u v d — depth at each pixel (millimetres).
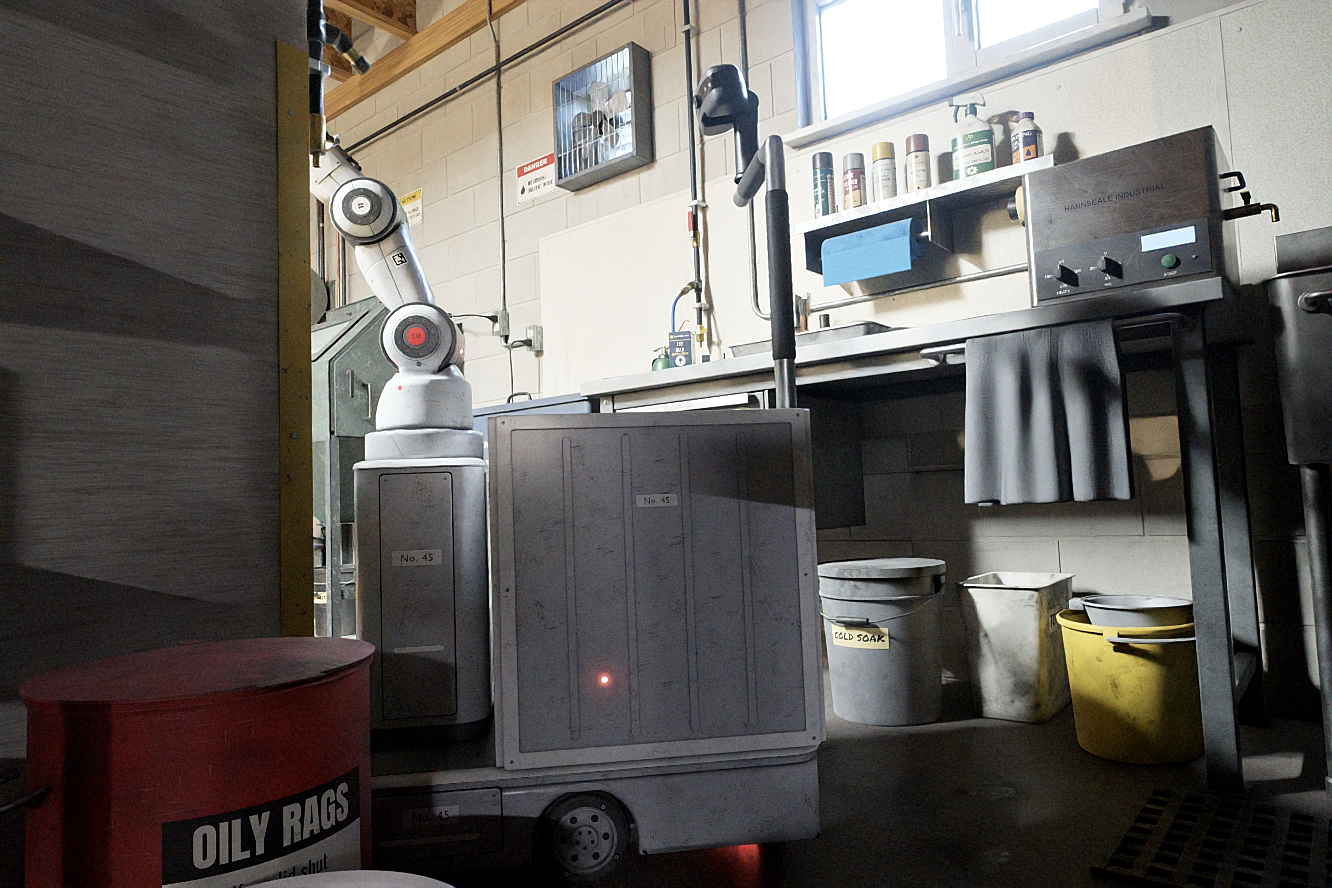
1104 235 1625
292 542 1142
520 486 1201
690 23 3082
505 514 1193
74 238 972
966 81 2369
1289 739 1744
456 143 3972
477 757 1230
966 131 2272
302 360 1172
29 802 730
